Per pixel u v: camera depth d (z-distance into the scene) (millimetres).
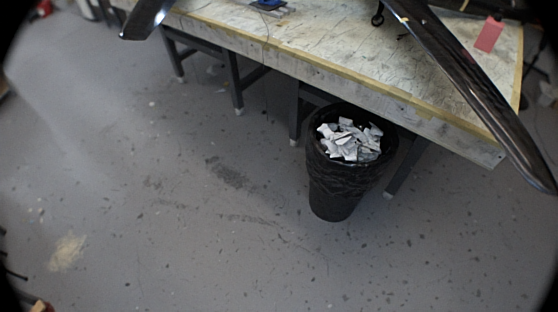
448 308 1174
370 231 1427
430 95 824
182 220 1481
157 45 2658
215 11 1216
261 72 1915
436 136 833
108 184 1631
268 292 1251
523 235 1370
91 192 1595
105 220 1480
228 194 1579
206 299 1232
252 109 2024
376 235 1413
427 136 854
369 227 1441
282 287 1264
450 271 1281
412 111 831
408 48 997
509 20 1241
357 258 1341
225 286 1269
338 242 1394
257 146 1801
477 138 741
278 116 1974
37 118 2046
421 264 1310
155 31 2858
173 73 2335
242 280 1286
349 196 1119
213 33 1195
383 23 1125
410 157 1213
